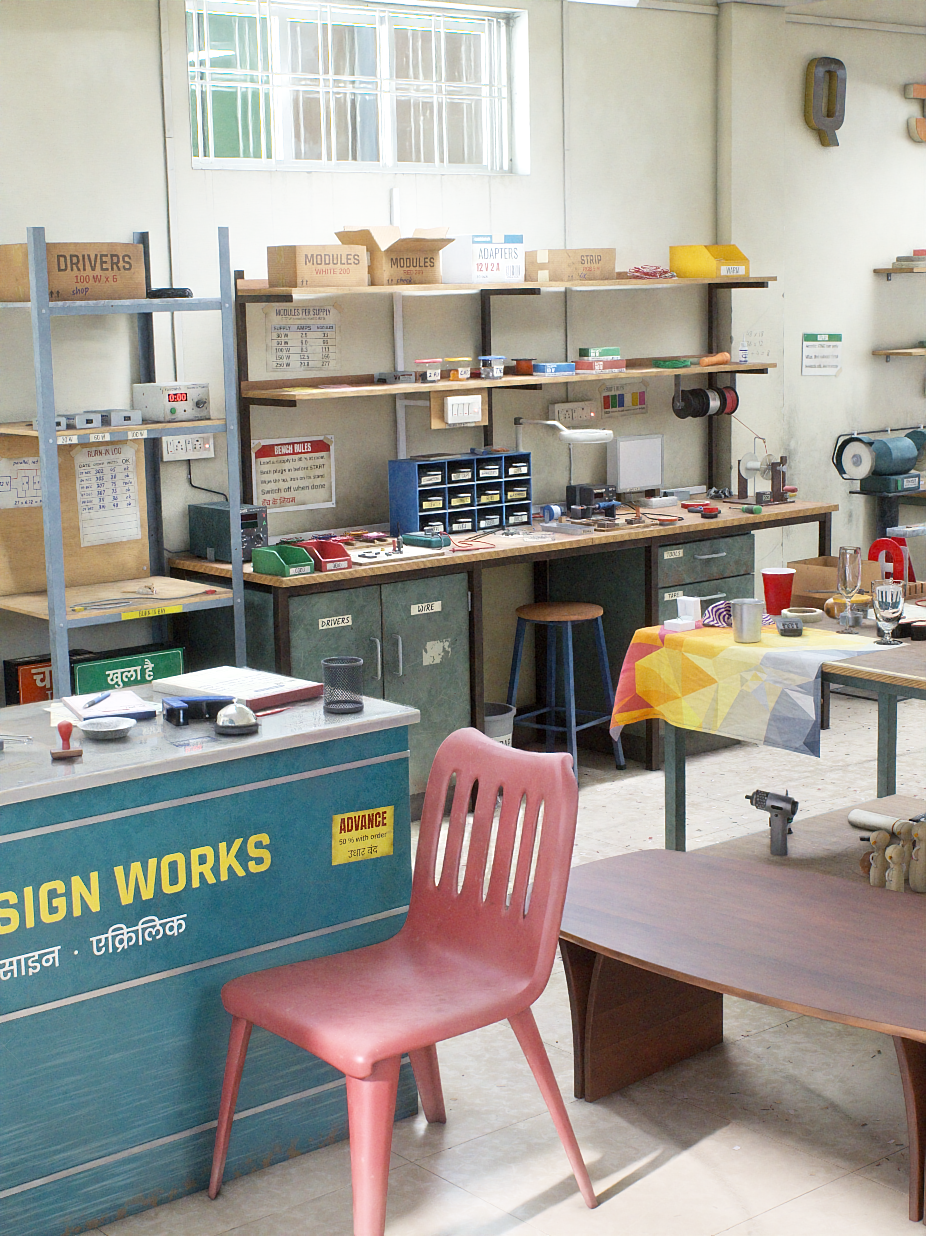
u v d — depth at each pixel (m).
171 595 5.834
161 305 5.592
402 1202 3.719
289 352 6.478
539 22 6.986
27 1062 3.512
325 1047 3.405
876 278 8.300
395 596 6.105
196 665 6.286
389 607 6.095
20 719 3.953
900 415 8.505
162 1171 3.722
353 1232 3.606
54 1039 3.541
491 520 6.739
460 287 6.456
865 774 6.784
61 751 3.598
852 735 7.354
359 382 6.615
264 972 3.699
